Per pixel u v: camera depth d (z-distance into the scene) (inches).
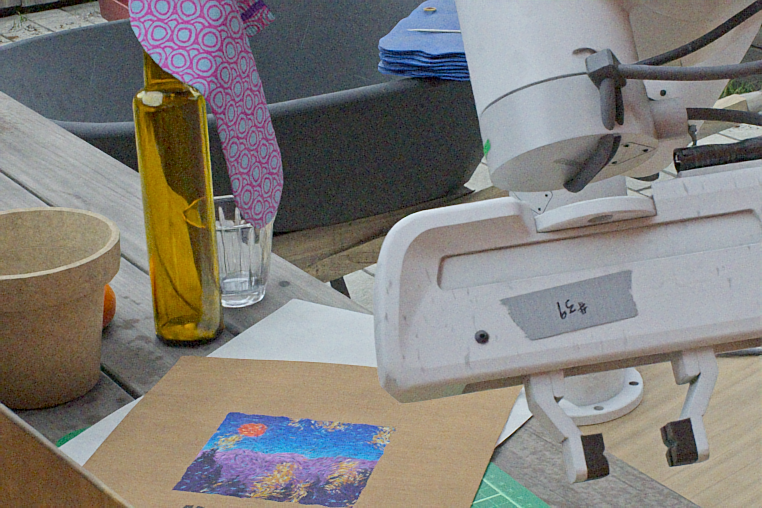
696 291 27.45
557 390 27.17
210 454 39.93
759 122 30.89
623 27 28.39
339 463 39.26
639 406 53.75
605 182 51.21
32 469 24.98
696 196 27.90
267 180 45.33
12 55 113.69
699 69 27.81
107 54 118.49
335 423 41.16
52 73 115.44
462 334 27.04
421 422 41.02
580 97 27.45
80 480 25.50
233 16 43.02
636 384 54.61
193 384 43.63
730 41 32.28
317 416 41.55
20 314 41.47
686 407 27.62
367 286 141.13
